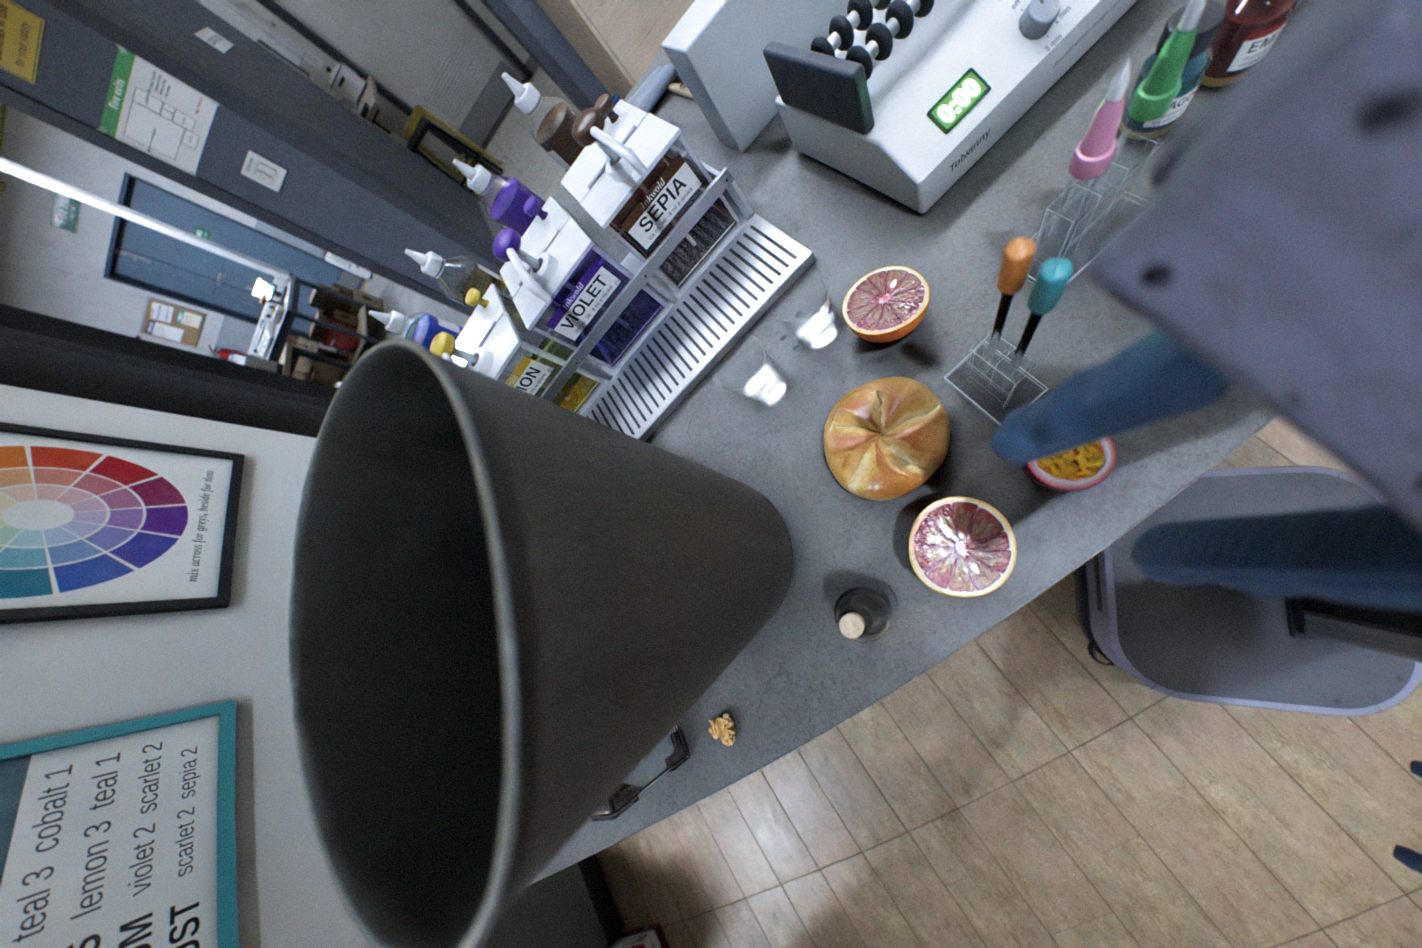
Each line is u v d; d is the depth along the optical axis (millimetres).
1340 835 582
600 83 1786
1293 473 561
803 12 376
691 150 345
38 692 323
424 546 252
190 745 377
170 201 3530
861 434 300
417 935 92
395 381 196
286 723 455
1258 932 610
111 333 1491
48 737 306
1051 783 837
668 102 572
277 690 470
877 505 325
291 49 2108
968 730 947
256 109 1244
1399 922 518
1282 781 640
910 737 1012
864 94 275
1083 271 270
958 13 280
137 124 1107
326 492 212
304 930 349
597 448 164
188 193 3523
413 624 226
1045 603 912
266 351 3298
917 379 324
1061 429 104
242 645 473
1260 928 610
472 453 99
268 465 654
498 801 154
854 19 295
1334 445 51
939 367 316
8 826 263
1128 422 88
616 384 493
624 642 116
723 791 1256
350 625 201
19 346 1273
